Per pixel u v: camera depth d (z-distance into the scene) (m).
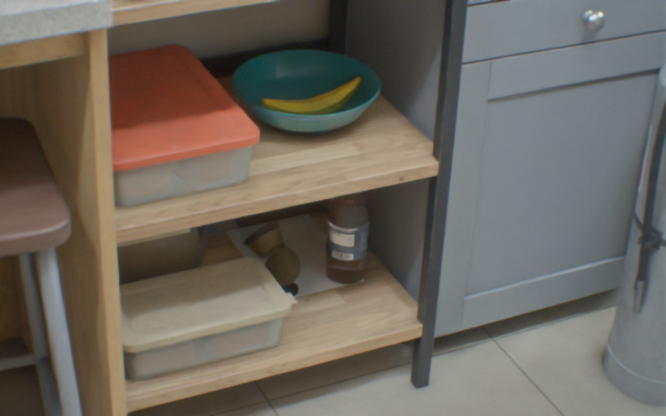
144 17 1.742
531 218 2.333
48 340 2.164
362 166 2.073
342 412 2.277
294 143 2.126
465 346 2.447
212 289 2.178
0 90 2.116
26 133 1.796
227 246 2.444
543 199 2.322
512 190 2.278
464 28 1.980
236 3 1.791
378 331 2.245
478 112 2.146
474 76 2.104
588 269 2.456
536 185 2.298
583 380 2.373
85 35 1.533
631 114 2.312
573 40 2.156
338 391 2.325
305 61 2.257
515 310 2.425
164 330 2.075
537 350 2.444
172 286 2.180
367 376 2.363
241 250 2.434
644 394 2.314
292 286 2.337
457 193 2.215
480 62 2.096
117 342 1.757
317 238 2.478
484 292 2.371
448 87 2.024
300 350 2.193
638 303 2.227
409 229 2.328
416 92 2.201
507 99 2.169
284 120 2.077
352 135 2.156
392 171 2.064
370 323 2.263
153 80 2.102
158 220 1.920
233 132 1.962
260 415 2.262
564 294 2.462
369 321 2.268
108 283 1.703
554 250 2.401
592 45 2.180
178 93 2.067
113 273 1.698
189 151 1.922
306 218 2.535
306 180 2.030
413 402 2.307
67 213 1.631
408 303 2.316
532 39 2.117
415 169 2.081
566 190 2.336
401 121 2.203
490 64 2.106
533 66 2.147
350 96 2.188
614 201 2.406
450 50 1.989
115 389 1.797
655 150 2.050
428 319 2.260
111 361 1.769
